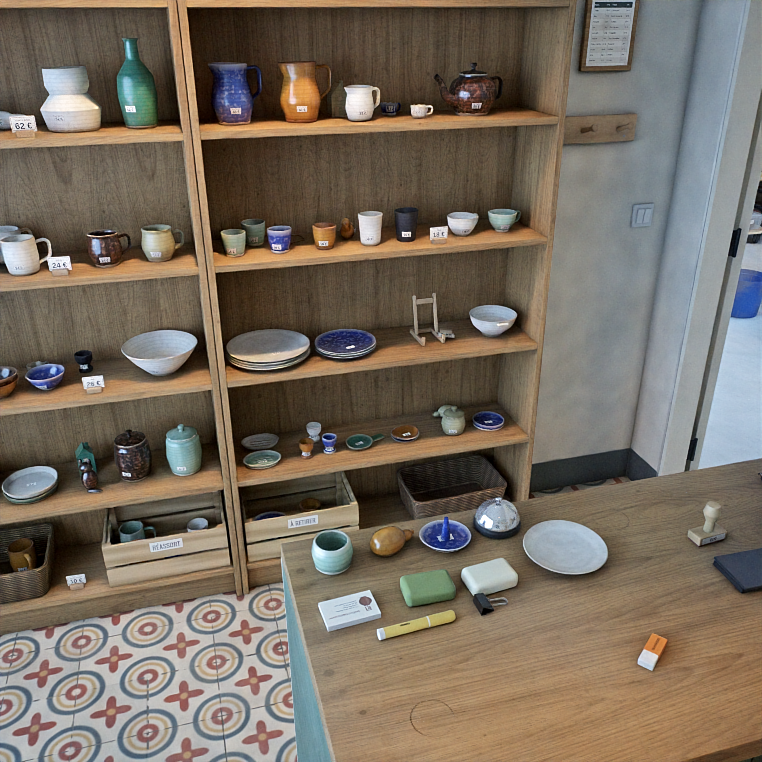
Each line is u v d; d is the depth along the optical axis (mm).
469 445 2523
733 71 2286
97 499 2251
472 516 1386
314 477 2704
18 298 2180
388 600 1187
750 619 1146
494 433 2594
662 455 2885
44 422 2359
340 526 2583
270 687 2172
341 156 2263
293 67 1949
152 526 2525
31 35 1917
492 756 936
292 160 2228
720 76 2345
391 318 2539
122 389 2136
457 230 2267
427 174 2361
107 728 2049
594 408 2959
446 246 2189
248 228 2168
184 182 2171
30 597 2329
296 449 2505
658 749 944
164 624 2400
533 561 1271
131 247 2195
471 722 981
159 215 2190
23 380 2192
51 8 1816
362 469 2768
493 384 2768
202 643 2326
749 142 2387
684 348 2677
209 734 2030
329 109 2138
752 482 1482
